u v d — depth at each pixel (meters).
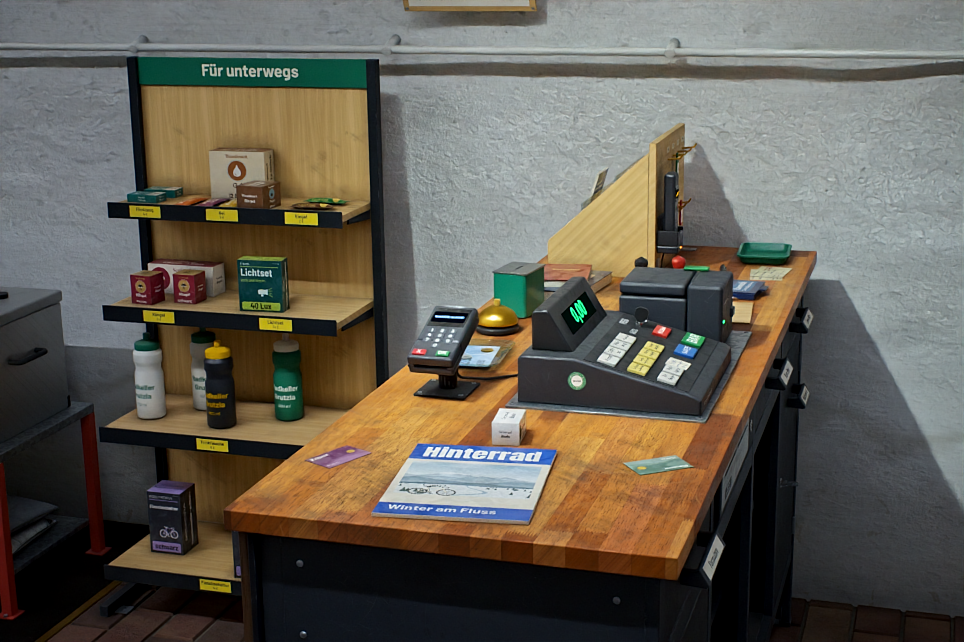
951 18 3.309
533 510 1.987
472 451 2.212
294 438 3.690
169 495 3.871
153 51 3.953
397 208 3.963
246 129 3.809
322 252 3.829
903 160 3.521
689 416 2.363
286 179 3.809
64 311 4.387
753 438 2.770
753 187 3.660
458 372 2.632
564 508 2.005
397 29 3.728
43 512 4.108
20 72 4.112
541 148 3.775
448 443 2.267
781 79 3.511
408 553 1.974
